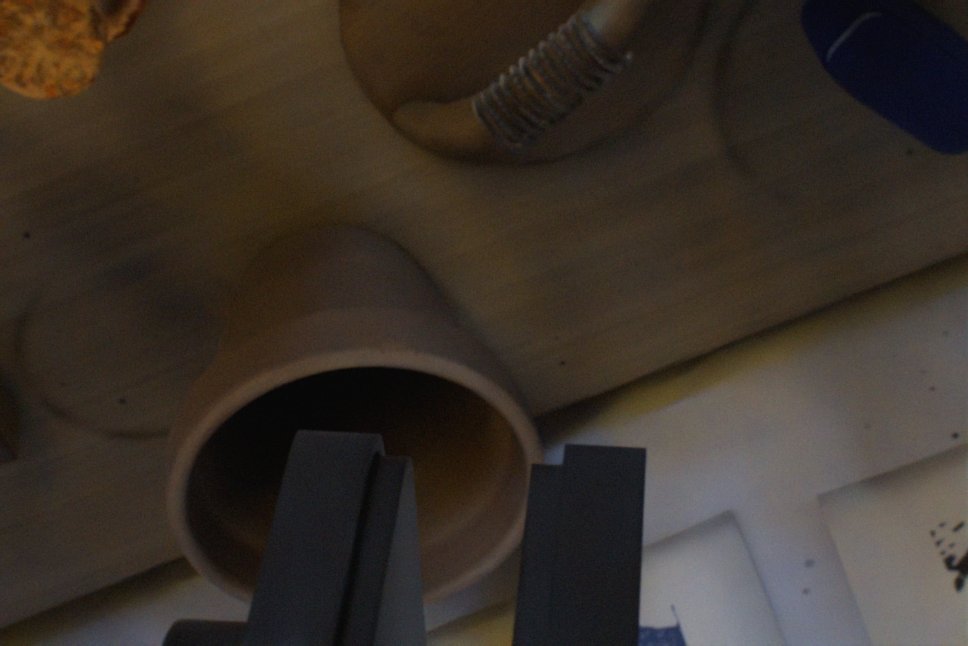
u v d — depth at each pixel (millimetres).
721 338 658
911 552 588
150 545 684
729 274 639
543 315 639
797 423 650
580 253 624
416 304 556
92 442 648
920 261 647
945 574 577
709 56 581
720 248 631
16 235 588
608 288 636
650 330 651
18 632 730
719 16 572
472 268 622
